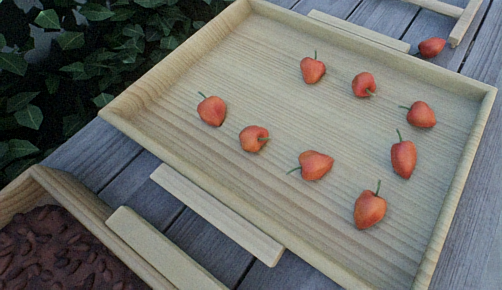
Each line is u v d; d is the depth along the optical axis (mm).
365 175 347
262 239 280
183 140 382
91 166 375
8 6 661
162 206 342
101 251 299
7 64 645
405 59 408
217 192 305
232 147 374
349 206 327
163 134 389
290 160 361
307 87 426
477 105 398
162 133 390
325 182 343
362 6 542
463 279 290
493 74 439
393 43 426
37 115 712
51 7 724
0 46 604
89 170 372
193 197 306
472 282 289
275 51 471
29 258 293
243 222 290
